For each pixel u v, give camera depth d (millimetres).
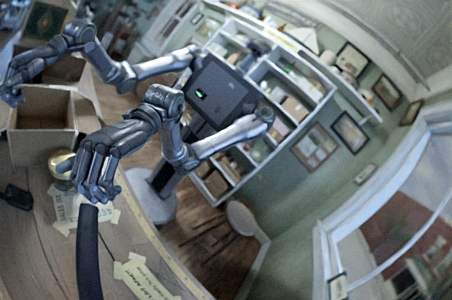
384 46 1131
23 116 232
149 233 388
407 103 1163
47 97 287
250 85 724
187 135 1091
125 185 447
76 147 384
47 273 109
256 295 1001
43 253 132
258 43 693
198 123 1061
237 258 1594
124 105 2255
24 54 99
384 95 1315
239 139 696
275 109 1978
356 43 1415
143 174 1330
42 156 239
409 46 747
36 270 89
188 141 1100
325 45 1629
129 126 237
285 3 1793
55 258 150
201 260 1305
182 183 1992
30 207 158
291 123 1896
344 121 1596
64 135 273
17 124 205
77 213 268
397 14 601
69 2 270
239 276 1390
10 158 158
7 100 91
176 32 2720
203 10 2434
